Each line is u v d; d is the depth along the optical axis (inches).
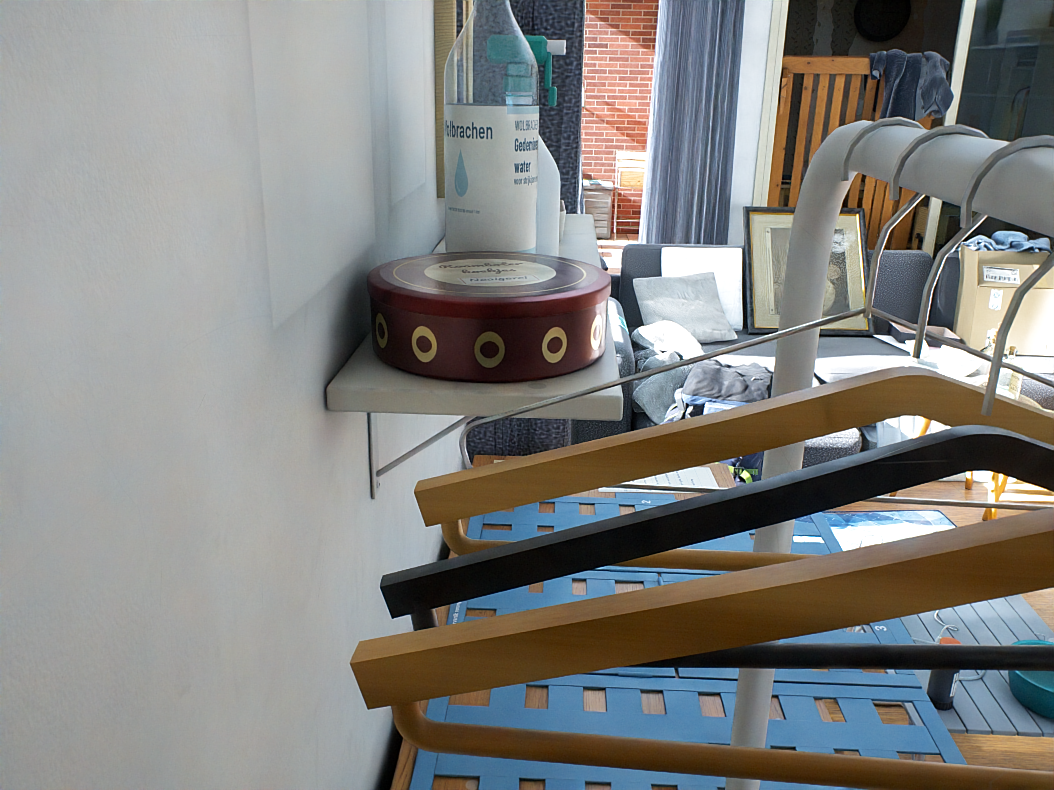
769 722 38.33
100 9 12.88
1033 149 10.79
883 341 170.44
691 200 213.35
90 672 13.19
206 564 17.47
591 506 57.60
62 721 12.47
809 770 10.93
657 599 10.43
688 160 212.22
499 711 38.66
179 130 15.63
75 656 12.76
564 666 10.68
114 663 13.91
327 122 25.23
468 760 35.87
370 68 30.45
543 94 59.42
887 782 10.85
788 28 353.95
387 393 25.56
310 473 24.64
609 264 320.01
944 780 10.80
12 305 11.04
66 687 12.55
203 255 16.84
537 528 54.66
